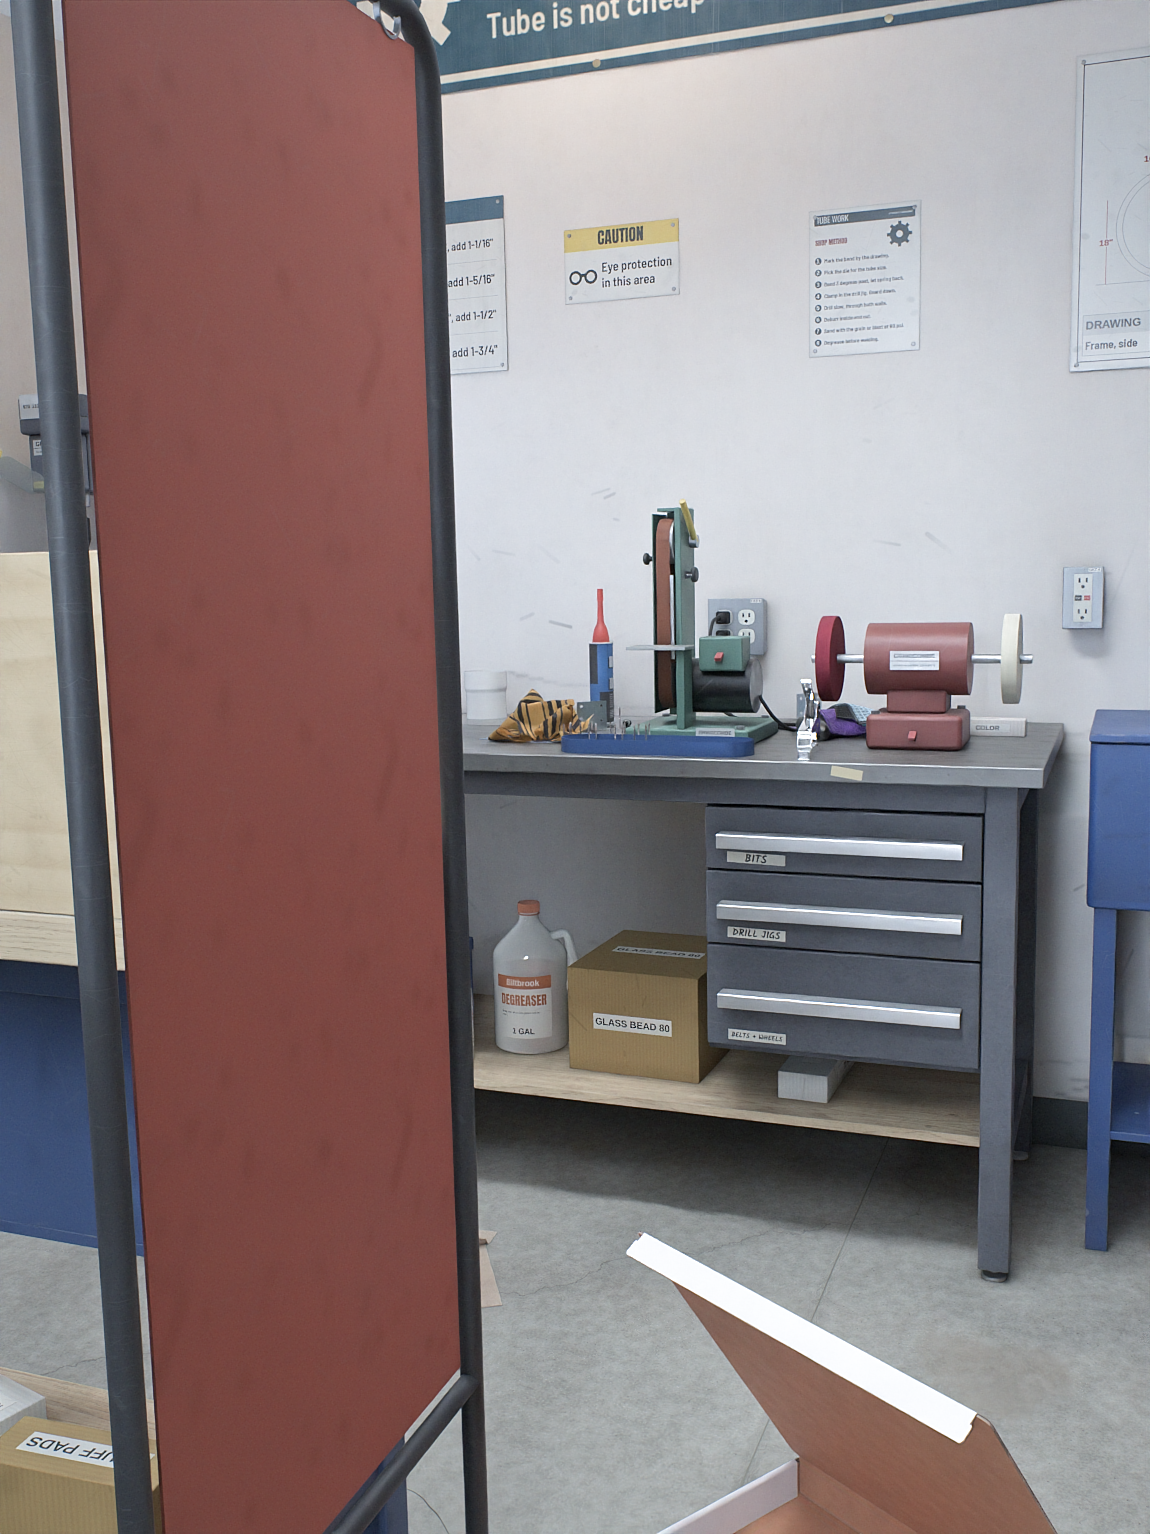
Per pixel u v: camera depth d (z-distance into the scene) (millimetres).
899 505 2874
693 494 3019
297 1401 1252
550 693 3193
